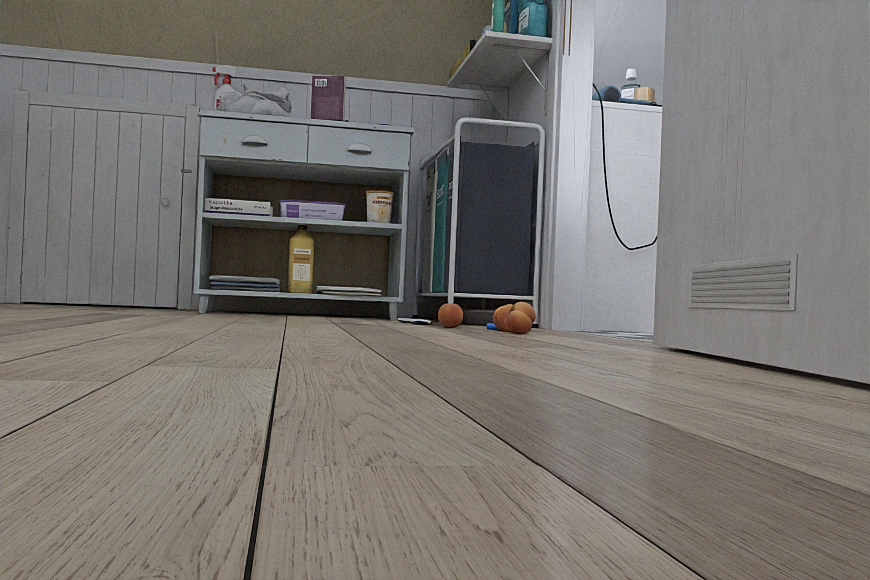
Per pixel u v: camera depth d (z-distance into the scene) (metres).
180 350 1.052
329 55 3.180
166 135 3.126
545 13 2.607
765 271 1.134
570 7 2.531
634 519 0.307
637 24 3.192
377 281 3.255
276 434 0.460
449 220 2.744
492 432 0.503
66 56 3.053
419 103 3.340
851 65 0.938
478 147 2.595
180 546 0.251
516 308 2.062
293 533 0.269
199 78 3.164
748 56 1.234
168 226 3.128
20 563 0.230
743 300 1.205
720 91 1.343
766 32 1.173
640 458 0.431
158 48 3.086
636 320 2.664
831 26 0.988
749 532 0.295
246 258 3.152
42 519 0.274
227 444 0.421
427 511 0.304
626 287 2.657
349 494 0.325
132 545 0.250
